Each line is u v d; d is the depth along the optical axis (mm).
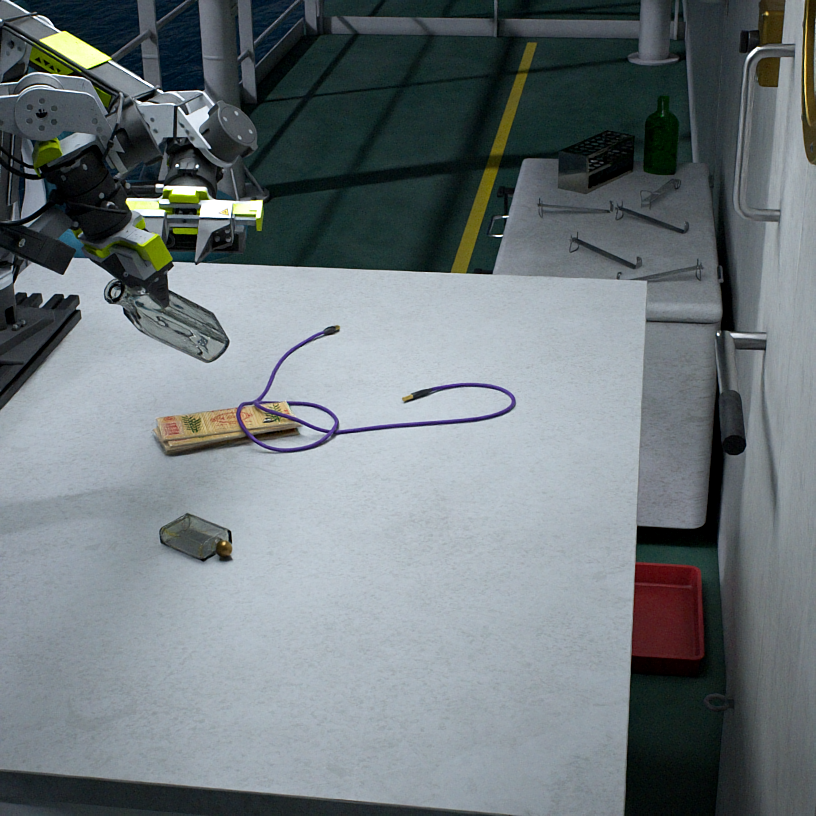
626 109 6900
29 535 1812
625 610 1651
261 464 1961
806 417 1527
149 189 1960
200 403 2124
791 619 1572
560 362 2227
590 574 1716
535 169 4091
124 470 1953
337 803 1386
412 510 1850
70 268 2602
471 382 2171
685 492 3426
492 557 1751
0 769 1431
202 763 1434
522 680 1541
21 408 2119
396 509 1853
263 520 1834
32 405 2127
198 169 1928
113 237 1676
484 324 2358
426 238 5424
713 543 3548
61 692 1536
